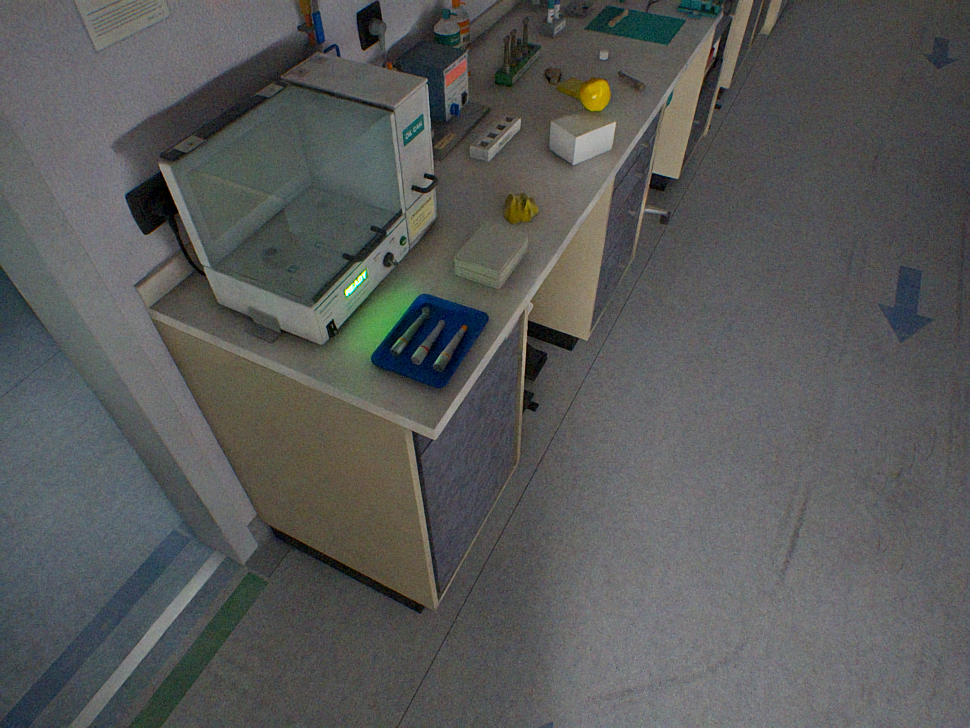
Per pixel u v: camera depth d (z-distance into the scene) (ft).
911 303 8.219
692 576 5.915
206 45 3.772
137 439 4.798
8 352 7.756
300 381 3.705
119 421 4.695
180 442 4.679
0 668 5.430
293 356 3.717
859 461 6.703
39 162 3.155
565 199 4.694
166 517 6.329
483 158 5.013
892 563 5.986
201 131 3.377
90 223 3.502
